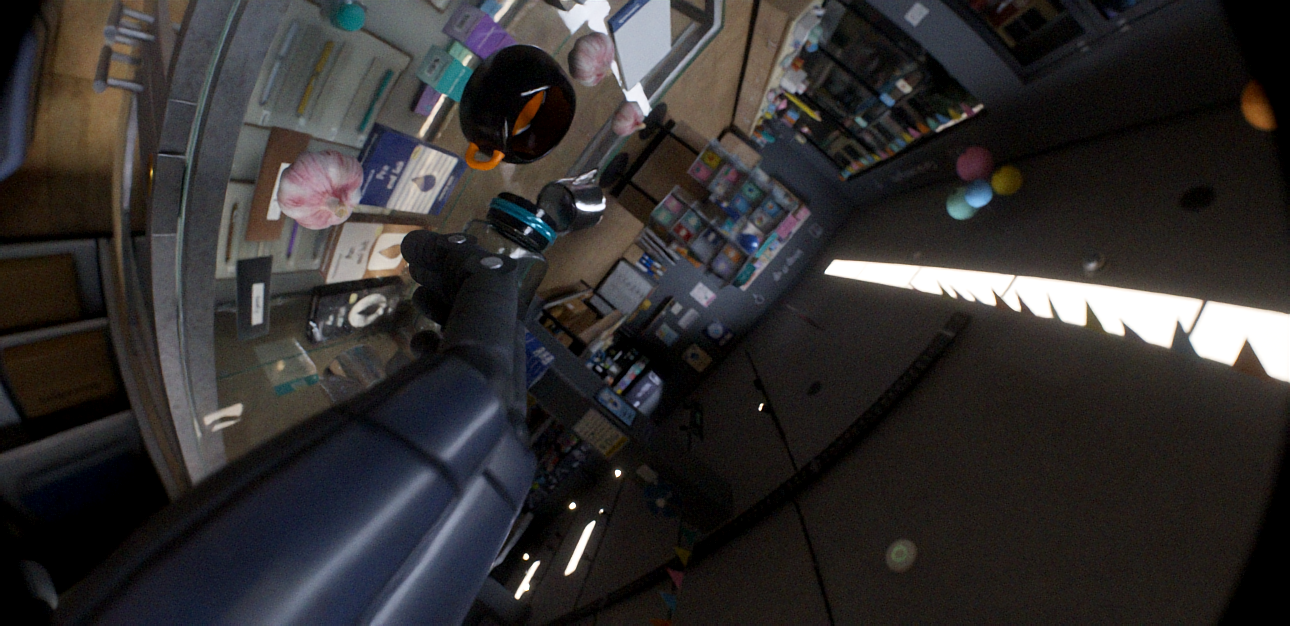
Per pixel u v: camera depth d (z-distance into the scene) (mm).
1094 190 1049
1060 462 737
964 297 1714
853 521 1577
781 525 2069
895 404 1880
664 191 3170
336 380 296
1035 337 1167
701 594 2098
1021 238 1578
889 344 2450
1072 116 1143
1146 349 551
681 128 3021
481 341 53
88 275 230
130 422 207
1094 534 463
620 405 2987
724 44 2592
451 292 104
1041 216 1455
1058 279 1157
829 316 3877
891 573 1125
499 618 3867
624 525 4385
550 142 309
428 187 507
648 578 2669
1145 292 613
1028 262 1436
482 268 74
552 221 382
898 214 3812
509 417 64
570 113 291
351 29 216
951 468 1246
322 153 155
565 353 3099
